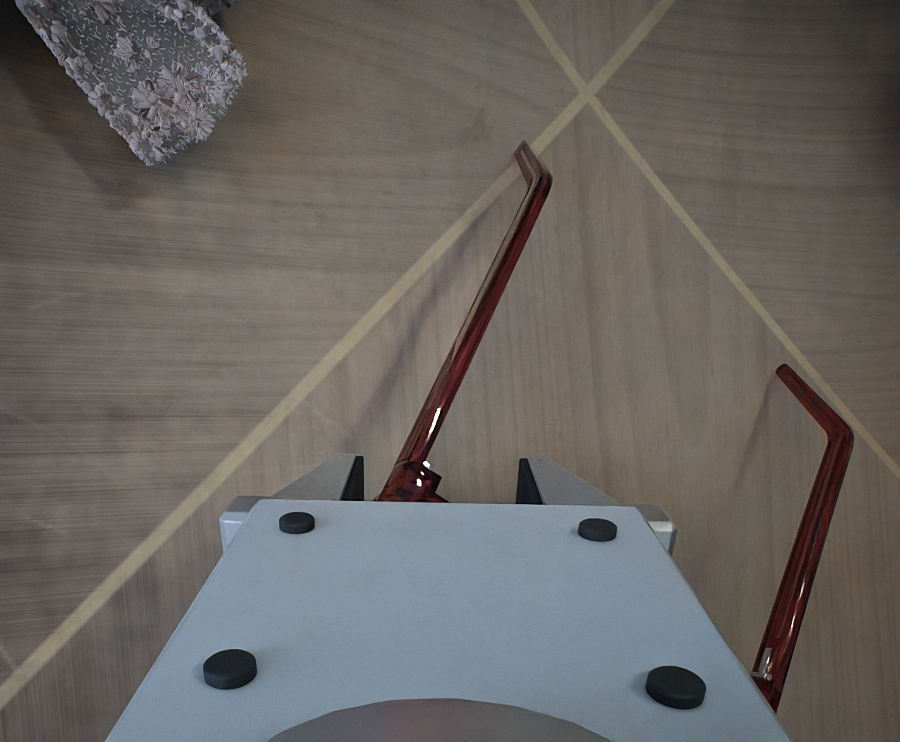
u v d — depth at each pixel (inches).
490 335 8.77
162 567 7.30
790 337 10.67
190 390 7.43
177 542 7.36
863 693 11.14
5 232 6.82
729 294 10.23
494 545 4.43
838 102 10.91
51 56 7.02
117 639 7.14
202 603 3.80
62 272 7.00
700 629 3.54
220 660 3.20
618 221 9.52
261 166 7.74
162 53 6.85
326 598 3.84
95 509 7.08
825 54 10.77
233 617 3.67
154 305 7.31
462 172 8.66
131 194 7.24
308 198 7.93
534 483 6.62
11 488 6.81
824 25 10.72
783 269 10.62
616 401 9.47
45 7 6.51
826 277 10.94
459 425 8.60
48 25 6.51
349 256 8.10
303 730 2.50
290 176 7.86
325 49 8.03
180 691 3.11
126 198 7.23
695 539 9.94
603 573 4.08
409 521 4.78
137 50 6.80
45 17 6.51
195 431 7.44
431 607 3.75
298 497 5.87
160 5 6.85
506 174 8.89
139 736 2.85
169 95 6.82
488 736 2.28
